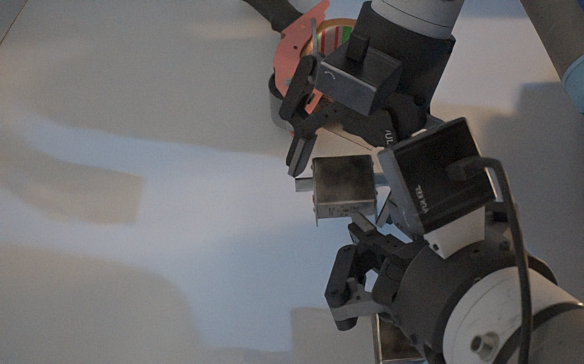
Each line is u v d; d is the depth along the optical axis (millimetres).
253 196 607
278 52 613
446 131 265
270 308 554
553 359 193
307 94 499
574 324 203
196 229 591
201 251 580
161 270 571
